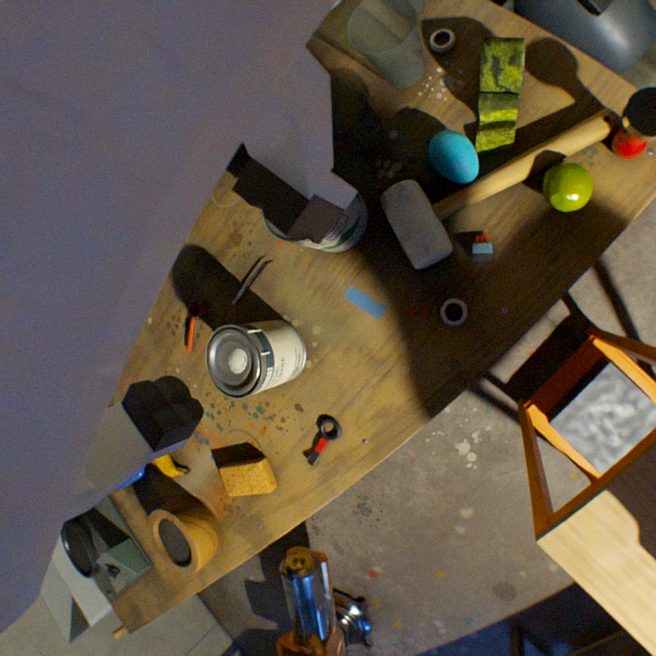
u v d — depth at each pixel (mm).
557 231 420
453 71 460
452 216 482
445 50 457
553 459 1190
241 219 646
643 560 408
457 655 1378
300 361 589
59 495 51
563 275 421
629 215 377
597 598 437
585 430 935
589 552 445
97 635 1624
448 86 466
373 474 1529
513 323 455
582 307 1124
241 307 658
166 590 868
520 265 446
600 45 549
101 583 1039
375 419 555
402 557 1486
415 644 1474
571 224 411
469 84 452
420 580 1451
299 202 66
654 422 841
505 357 1260
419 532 1444
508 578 1272
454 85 462
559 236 420
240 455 686
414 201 450
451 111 468
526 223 438
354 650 1636
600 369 924
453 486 1370
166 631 1874
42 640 1437
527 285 444
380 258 535
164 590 873
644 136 294
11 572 54
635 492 415
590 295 1109
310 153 53
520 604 1248
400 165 509
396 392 537
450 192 481
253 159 70
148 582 907
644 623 403
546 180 384
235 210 652
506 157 441
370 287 545
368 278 546
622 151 355
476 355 481
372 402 555
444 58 463
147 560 874
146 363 800
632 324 1047
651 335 1018
